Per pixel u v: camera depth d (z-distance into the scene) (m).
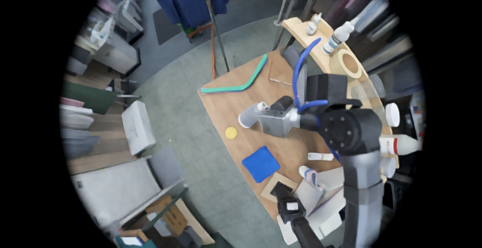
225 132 0.470
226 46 1.566
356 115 0.087
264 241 1.098
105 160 0.748
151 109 1.438
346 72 0.225
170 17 0.538
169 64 1.546
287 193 0.352
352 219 0.066
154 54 1.604
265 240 1.101
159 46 1.630
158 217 0.633
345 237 0.063
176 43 1.618
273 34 1.595
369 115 0.085
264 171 0.439
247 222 1.168
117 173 0.702
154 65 1.562
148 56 1.605
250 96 0.503
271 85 0.509
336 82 0.128
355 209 0.067
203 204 1.220
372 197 0.058
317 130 0.173
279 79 0.513
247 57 1.525
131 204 0.651
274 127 0.207
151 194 0.951
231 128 0.470
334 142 0.111
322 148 0.458
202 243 0.937
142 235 0.388
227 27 1.637
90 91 0.579
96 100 0.690
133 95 1.488
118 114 1.214
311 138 0.467
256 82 0.513
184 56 1.562
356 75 0.223
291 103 0.230
